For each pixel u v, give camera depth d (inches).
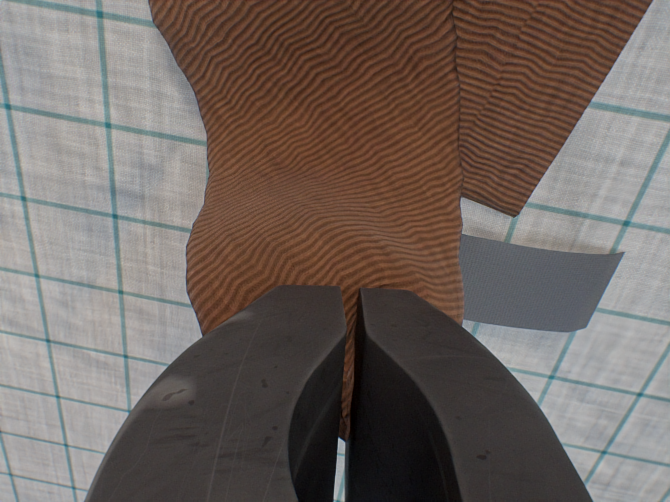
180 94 7.23
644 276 7.76
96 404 10.62
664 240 7.45
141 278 8.89
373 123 6.69
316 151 6.78
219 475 2.70
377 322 4.26
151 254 8.62
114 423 10.85
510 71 6.43
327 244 5.39
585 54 6.25
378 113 6.66
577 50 6.24
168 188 7.98
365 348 4.18
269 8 6.04
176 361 3.56
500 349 8.74
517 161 6.97
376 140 6.68
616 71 6.44
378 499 4.38
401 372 3.65
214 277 5.62
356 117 6.71
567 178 7.17
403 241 5.87
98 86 7.31
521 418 3.18
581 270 7.52
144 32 6.87
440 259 6.00
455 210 6.35
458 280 6.02
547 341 8.55
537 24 6.15
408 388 3.58
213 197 6.54
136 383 10.18
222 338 3.88
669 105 6.56
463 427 3.08
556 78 6.41
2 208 8.52
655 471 9.70
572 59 6.29
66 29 6.97
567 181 7.19
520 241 7.72
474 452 2.92
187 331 9.36
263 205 6.08
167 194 8.03
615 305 8.06
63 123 7.65
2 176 8.22
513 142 6.83
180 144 7.60
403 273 5.38
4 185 8.30
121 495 2.57
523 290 7.68
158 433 2.92
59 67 7.24
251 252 5.58
